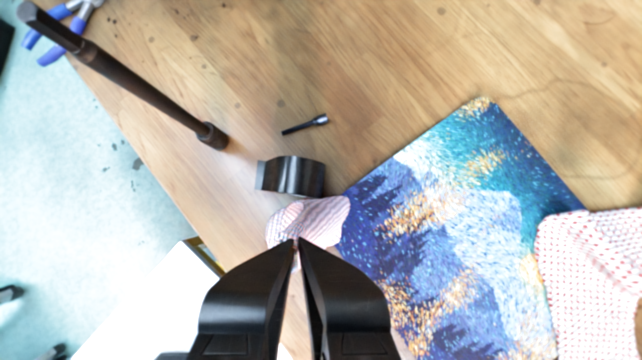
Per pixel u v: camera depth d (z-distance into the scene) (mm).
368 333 65
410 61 293
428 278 269
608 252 225
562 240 259
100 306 1207
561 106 279
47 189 1270
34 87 1319
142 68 312
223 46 308
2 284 1245
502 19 290
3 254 1257
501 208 270
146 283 469
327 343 62
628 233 259
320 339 92
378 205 278
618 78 277
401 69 293
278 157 245
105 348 464
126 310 467
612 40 281
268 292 69
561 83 281
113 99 312
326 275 82
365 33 299
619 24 282
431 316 266
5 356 1215
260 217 289
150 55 313
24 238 1257
